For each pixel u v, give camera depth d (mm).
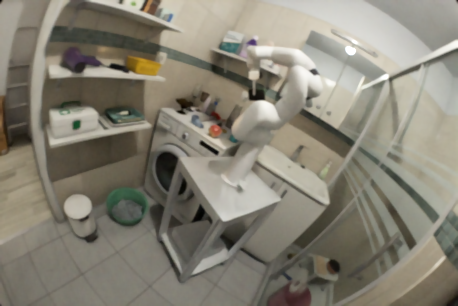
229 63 1450
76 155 759
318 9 964
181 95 1366
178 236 1002
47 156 561
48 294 298
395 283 178
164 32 834
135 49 755
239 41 1223
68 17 311
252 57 776
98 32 501
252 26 1262
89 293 515
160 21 580
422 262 138
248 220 1219
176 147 1149
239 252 1344
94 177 967
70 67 401
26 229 482
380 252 297
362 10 769
